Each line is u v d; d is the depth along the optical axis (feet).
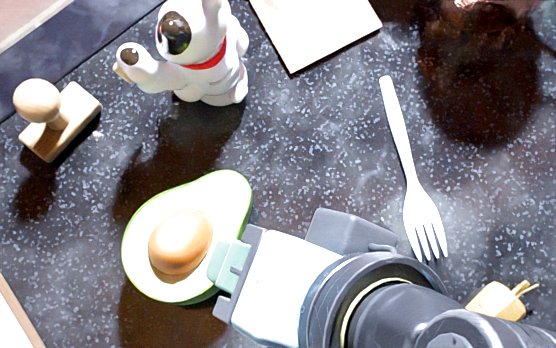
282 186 1.937
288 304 1.096
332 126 1.970
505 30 2.013
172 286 1.732
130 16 2.062
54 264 1.912
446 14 1.886
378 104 1.979
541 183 1.915
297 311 1.104
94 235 1.926
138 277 1.740
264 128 1.975
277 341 1.092
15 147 1.987
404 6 2.040
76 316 1.880
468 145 1.945
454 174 1.928
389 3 2.044
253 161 1.956
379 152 1.949
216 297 1.878
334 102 1.985
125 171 1.962
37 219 1.941
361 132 1.963
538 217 1.896
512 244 1.882
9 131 1.998
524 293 1.854
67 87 1.962
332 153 1.953
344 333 1.146
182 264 1.707
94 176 1.962
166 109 1.997
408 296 0.998
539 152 1.934
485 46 2.005
